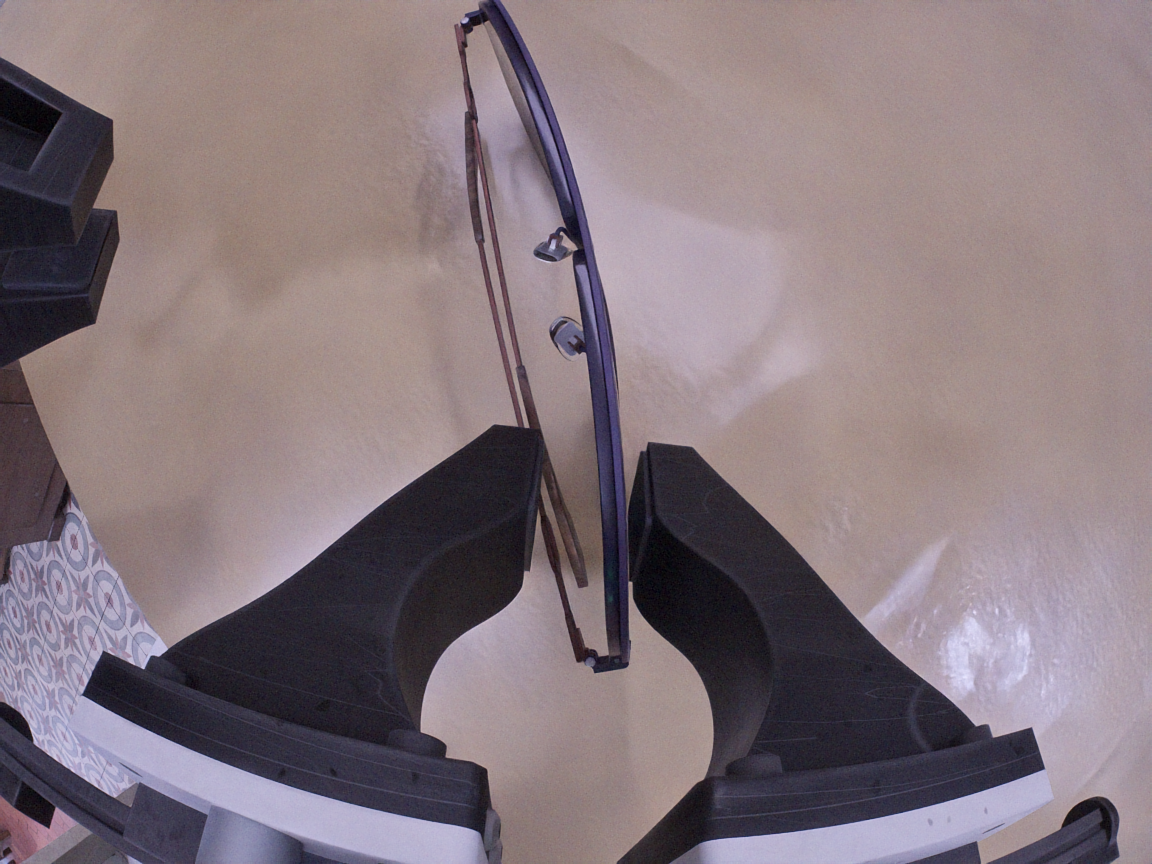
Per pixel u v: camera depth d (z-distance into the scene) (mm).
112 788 1001
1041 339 131
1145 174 125
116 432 146
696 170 136
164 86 145
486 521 78
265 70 142
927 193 132
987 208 131
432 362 140
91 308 60
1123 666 128
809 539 135
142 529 146
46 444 800
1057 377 130
